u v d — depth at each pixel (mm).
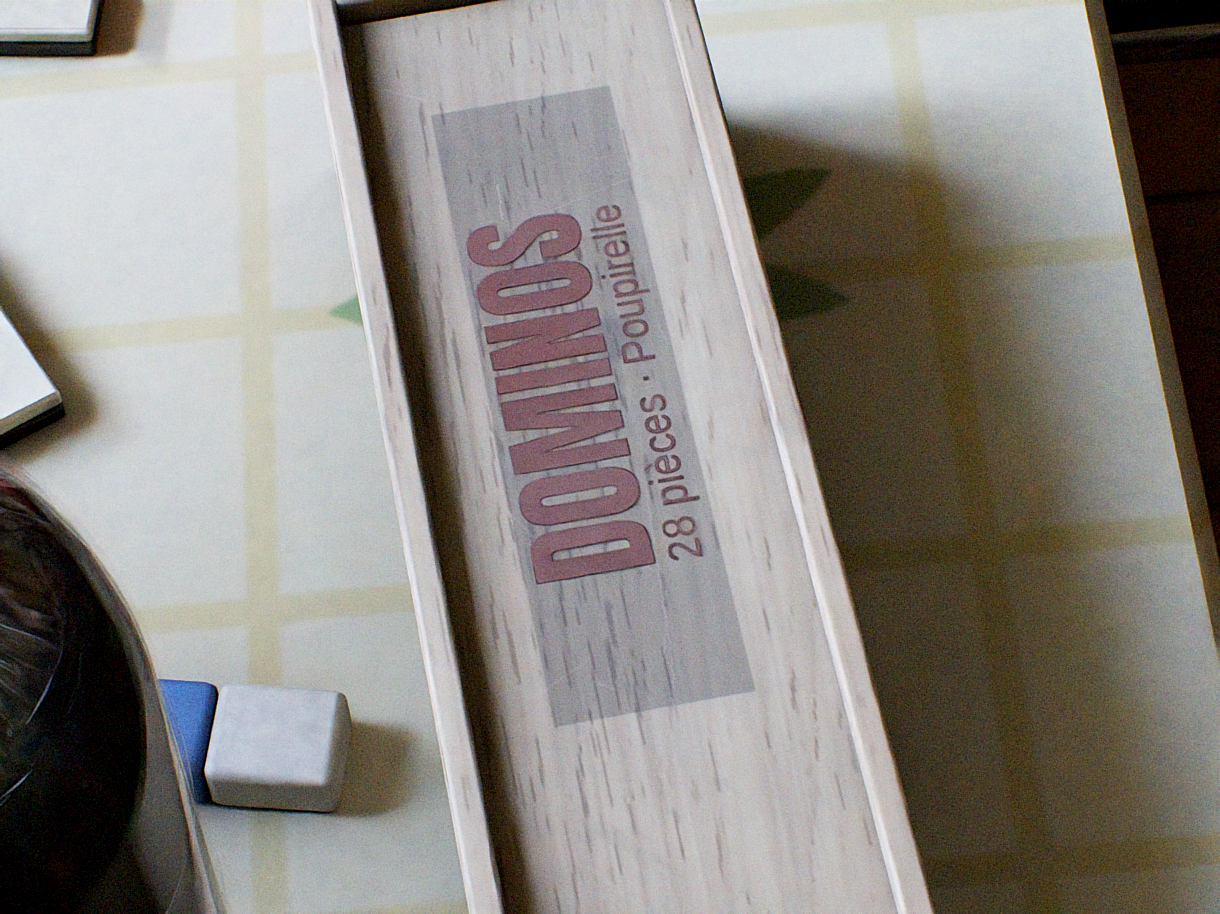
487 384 560
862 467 602
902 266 626
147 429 614
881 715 517
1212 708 572
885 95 649
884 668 580
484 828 510
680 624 533
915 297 622
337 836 567
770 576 537
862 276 626
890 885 506
